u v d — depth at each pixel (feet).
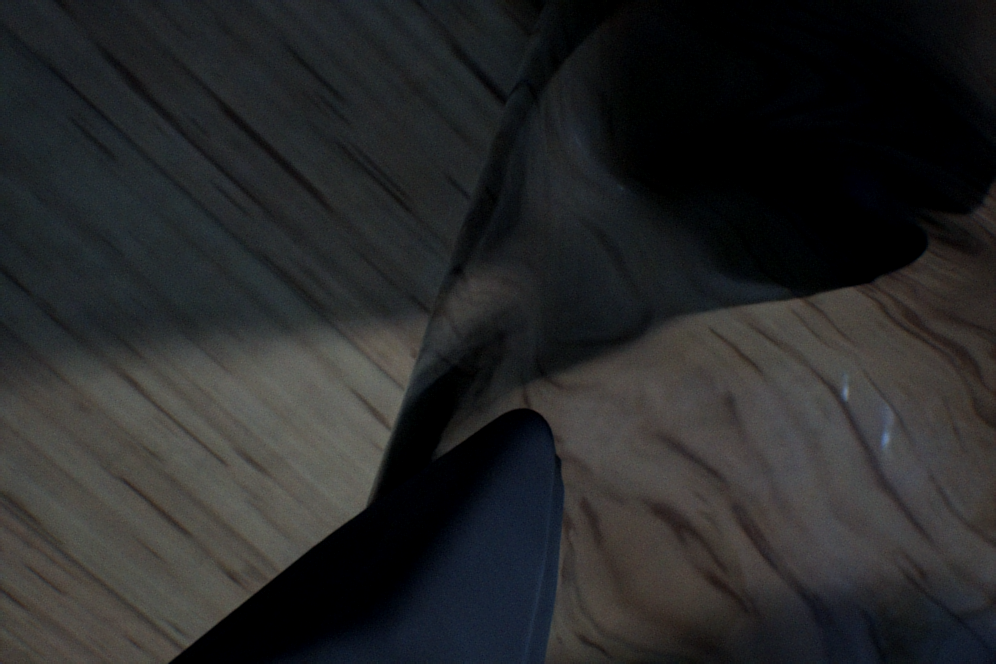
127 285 0.534
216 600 0.601
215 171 0.507
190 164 0.507
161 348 0.545
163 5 0.481
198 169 0.507
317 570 0.230
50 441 0.574
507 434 0.241
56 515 0.591
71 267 0.534
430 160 0.493
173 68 0.491
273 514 0.575
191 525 0.584
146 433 0.565
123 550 0.595
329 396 0.545
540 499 0.230
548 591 0.216
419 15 0.469
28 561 0.605
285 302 0.528
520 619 0.197
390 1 0.469
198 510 0.579
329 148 0.496
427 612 0.176
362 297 0.522
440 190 0.498
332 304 0.525
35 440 0.574
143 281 0.532
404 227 0.506
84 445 0.572
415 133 0.489
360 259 0.515
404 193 0.500
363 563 0.219
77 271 0.534
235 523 0.580
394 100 0.485
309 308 0.528
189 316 0.537
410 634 0.170
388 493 0.262
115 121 0.503
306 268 0.520
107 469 0.576
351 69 0.482
